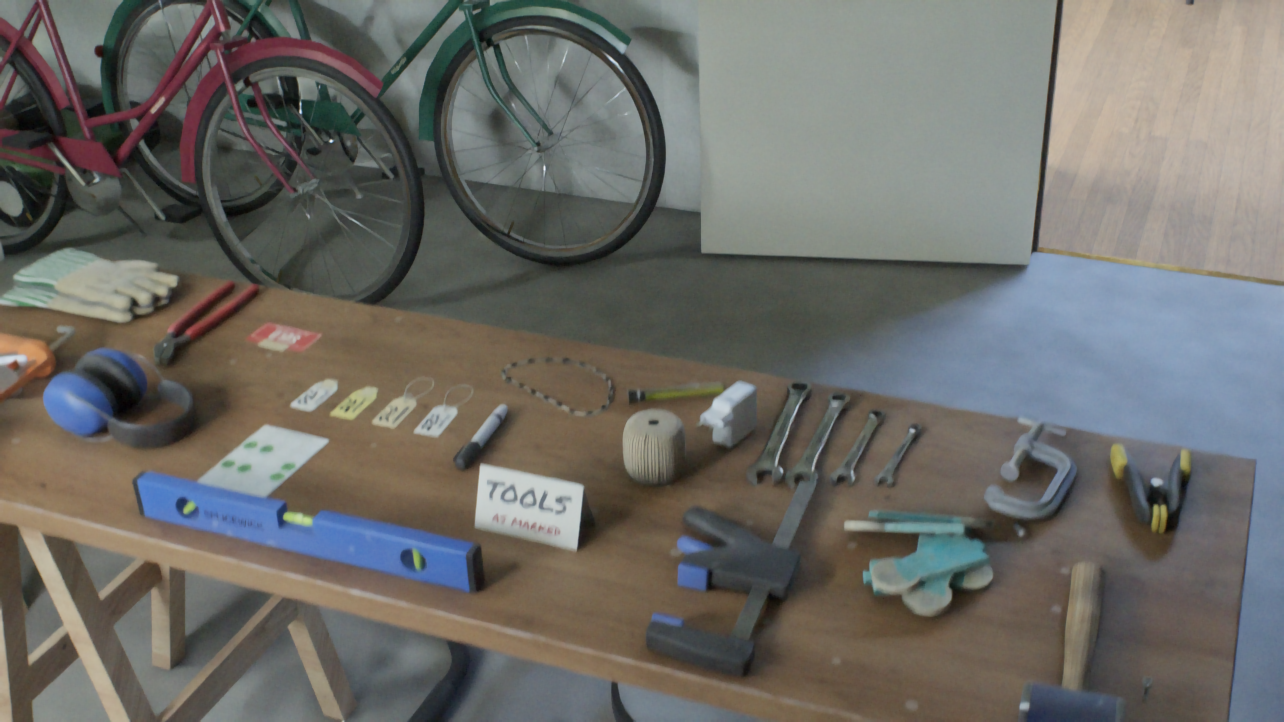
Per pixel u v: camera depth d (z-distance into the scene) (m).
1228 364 3.478
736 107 3.826
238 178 4.328
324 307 2.258
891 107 3.767
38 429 1.983
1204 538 1.700
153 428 1.911
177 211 4.068
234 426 1.974
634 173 4.322
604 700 2.578
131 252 4.193
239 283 2.337
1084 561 1.672
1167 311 3.708
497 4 3.815
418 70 4.436
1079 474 1.818
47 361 2.076
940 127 3.774
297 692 2.618
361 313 2.237
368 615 1.677
